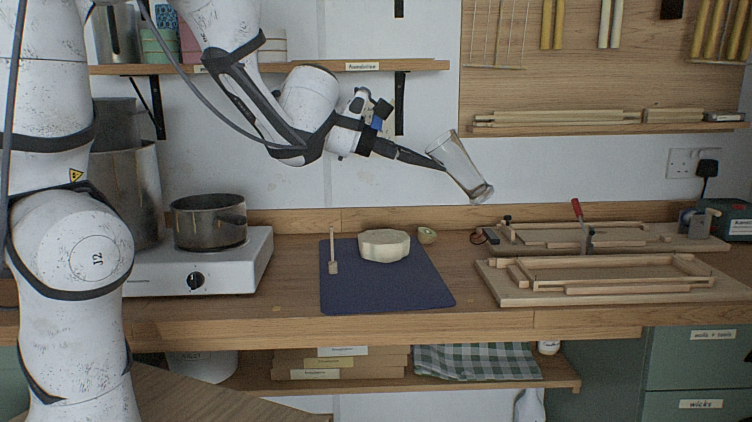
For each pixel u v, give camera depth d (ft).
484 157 4.819
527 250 4.190
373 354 4.536
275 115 2.594
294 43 4.489
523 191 4.921
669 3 4.374
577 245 4.200
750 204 4.531
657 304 3.324
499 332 3.532
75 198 1.843
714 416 3.622
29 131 1.771
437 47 4.539
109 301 1.982
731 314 3.315
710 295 3.335
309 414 2.694
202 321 3.203
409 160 3.198
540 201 4.954
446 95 4.653
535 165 4.856
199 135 4.674
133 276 3.462
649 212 4.951
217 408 2.755
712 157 4.861
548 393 5.376
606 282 3.393
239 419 2.664
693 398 3.576
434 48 4.540
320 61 4.031
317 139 2.850
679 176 4.900
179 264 3.467
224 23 2.348
